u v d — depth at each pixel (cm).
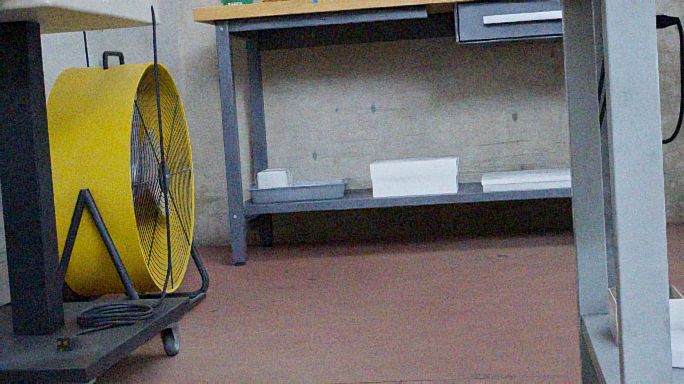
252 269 419.3
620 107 114.9
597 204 188.4
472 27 413.9
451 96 478.7
